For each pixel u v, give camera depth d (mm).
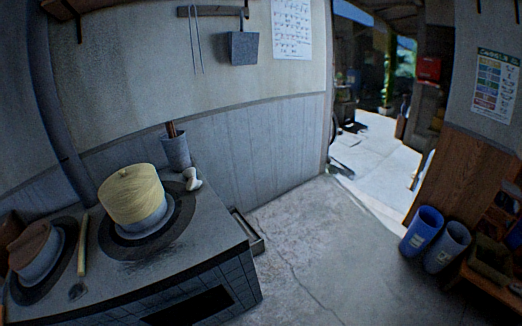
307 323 713
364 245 1112
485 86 450
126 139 762
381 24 2552
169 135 817
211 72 895
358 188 1680
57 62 381
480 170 599
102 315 290
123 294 324
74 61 442
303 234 1274
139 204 492
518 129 332
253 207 1531
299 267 1037
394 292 757
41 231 333
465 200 714
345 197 1586
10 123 278
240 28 834
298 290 898
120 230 527
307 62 1239
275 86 1173
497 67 343
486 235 591
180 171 881
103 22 448
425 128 2095
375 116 3962
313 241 1209
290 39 1070
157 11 579
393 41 3174
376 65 6314
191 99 897
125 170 529
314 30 1142
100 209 626
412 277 802
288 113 1339
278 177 1562
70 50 403
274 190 1601
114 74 602
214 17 753
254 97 1119
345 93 3498
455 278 561
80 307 237
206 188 760
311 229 1308
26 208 422
